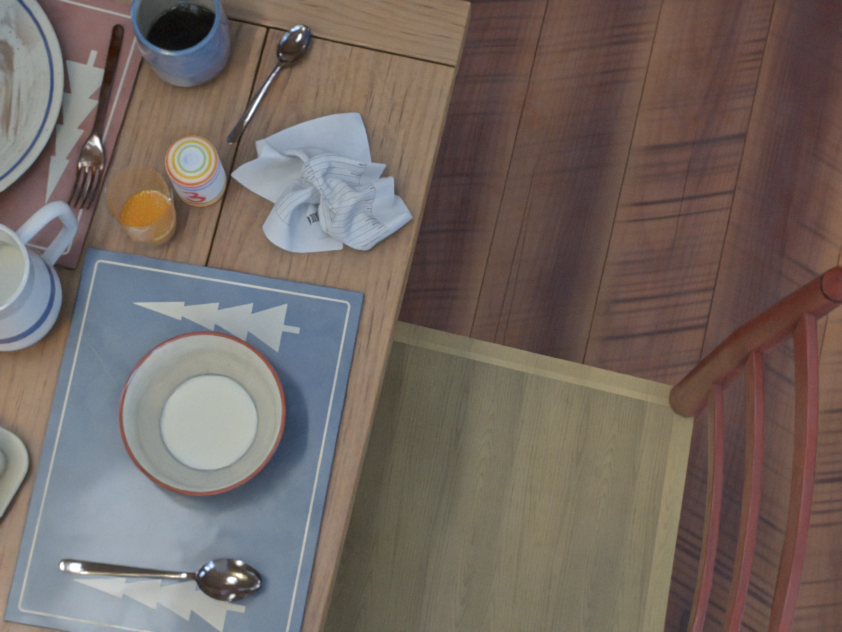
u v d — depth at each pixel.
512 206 2.727
